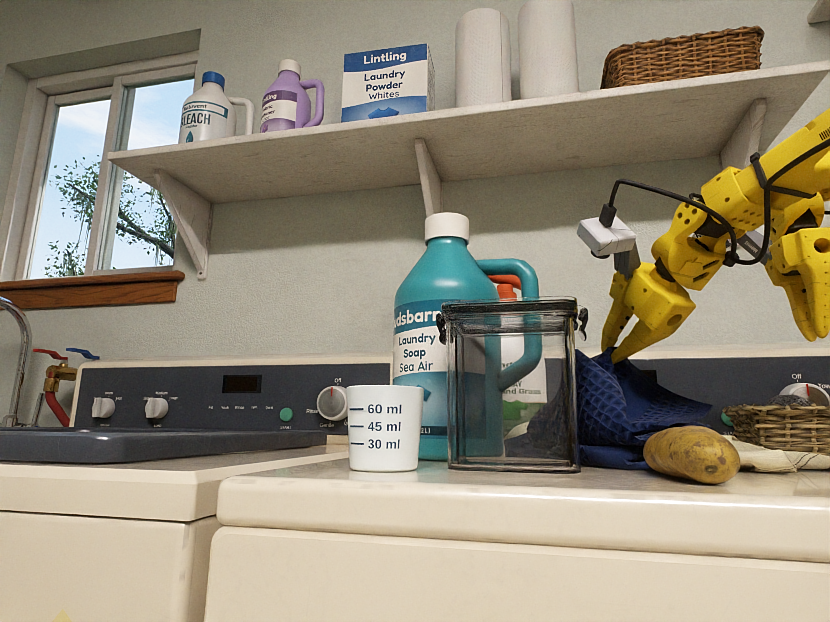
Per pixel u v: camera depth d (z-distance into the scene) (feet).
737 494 0.918
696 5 3.863
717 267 1.552
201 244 4.303
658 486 1.027
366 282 3.999
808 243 1.600
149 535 1.200
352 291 4.010
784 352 2.590
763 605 0.852
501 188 3.909
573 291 3.624
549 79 3.335
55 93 5.760
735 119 3.166
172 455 1.610
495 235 3.841
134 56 5.347
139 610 1.166
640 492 0.948
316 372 3.118
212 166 3.822
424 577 0.982
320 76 4.514
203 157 3.694
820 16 3.572
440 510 1.001
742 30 3.005
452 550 0.980
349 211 4.165
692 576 0.884
